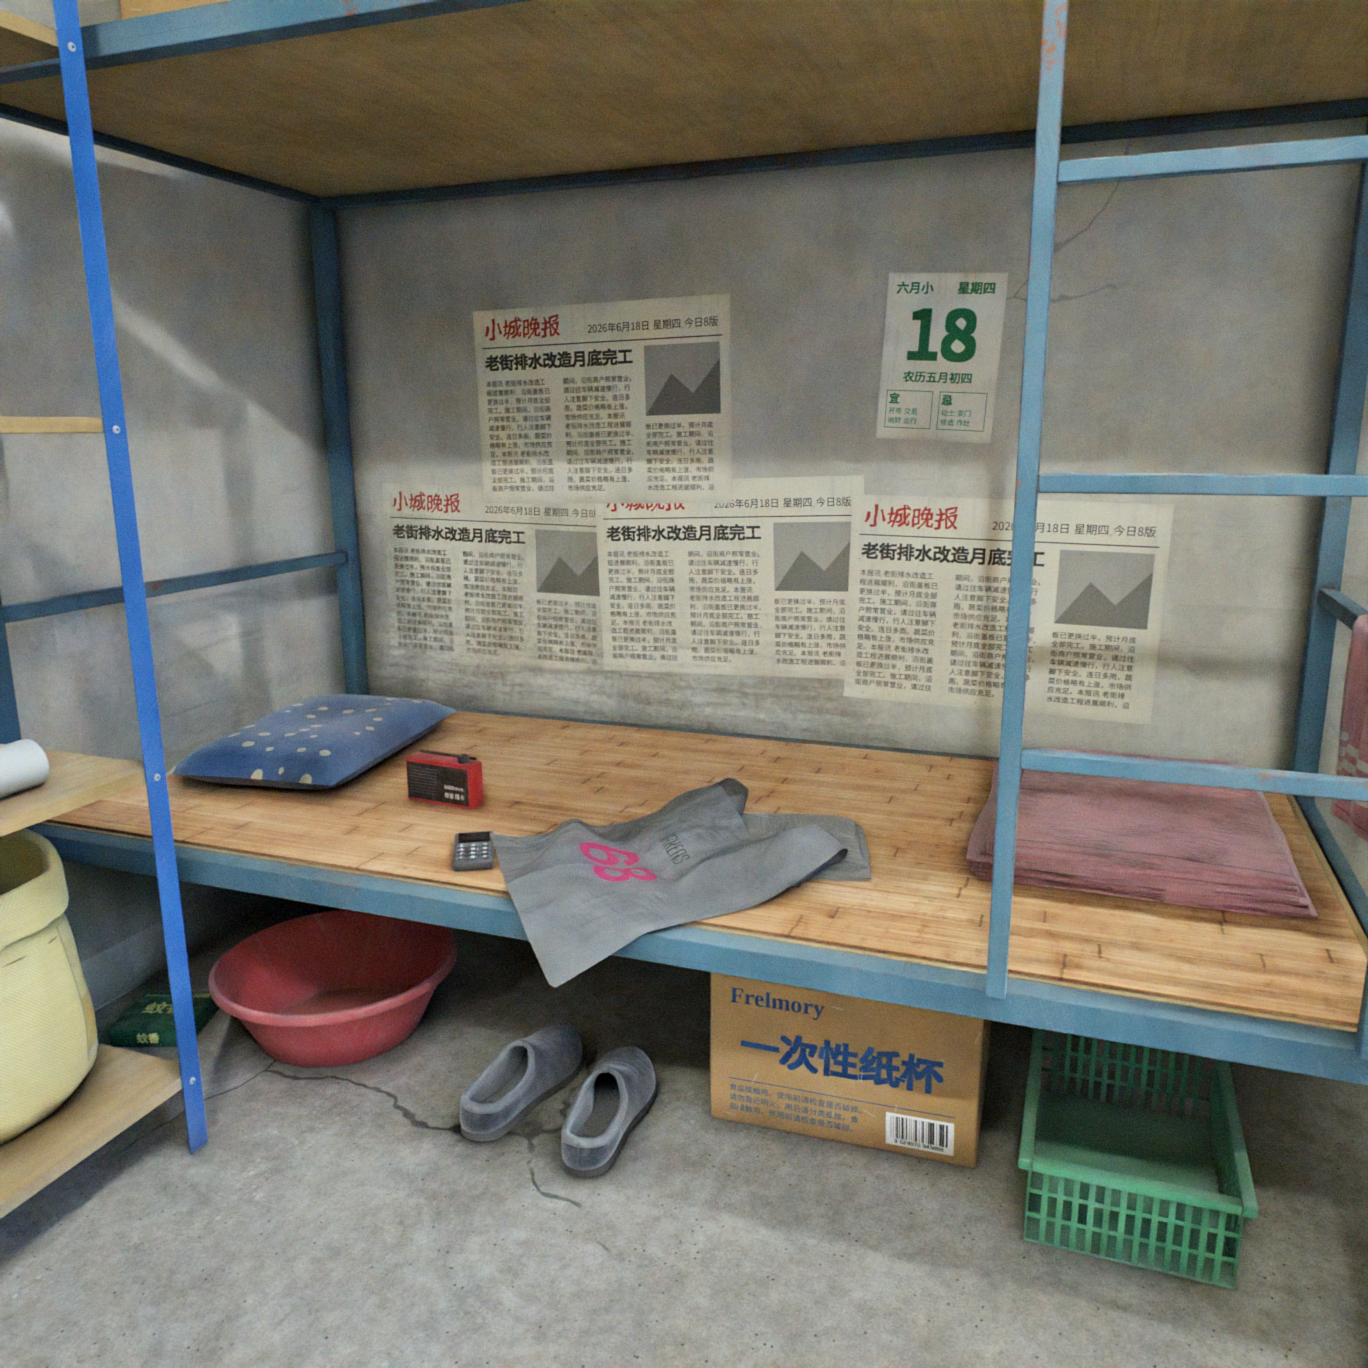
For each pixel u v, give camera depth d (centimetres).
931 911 134.4
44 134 170.5
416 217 219.6
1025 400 101.2
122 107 158.0
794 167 189.2
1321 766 182.7
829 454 200.5
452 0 115.0
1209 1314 124.1
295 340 226.3
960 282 186.4
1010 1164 149.7
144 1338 121.8
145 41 128.7
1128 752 193.0
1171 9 123.7
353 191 214.0
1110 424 183.1
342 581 237.4
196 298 201.0
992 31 130.2
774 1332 122.1
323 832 162.4
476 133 173.1
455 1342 121.0
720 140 178.2
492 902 139.0
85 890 187.4
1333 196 165.8
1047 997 114.9
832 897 138.6
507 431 222.1
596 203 206.0
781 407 201.8
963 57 139.2
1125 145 174.0
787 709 213.7
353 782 185.6
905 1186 145.4
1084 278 179.9
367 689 244.9
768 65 141.7
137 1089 147.6
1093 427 184.1
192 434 202.4
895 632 202.9
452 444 227.4
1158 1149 151.9
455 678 239.1
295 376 227.0
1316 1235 136.1
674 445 210.3
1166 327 177.3
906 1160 150.6
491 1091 163.4
